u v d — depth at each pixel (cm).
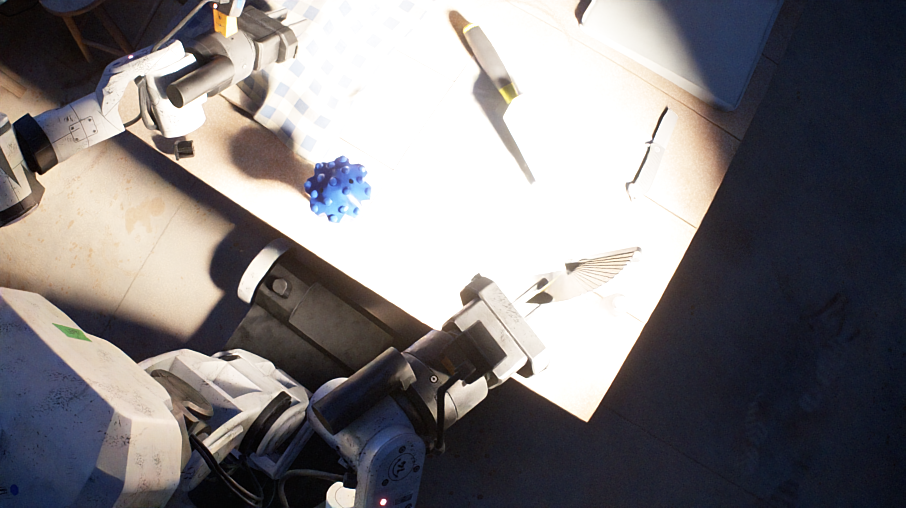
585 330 107.4
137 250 189.5
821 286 189.4
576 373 106.4
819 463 181.6
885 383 185.1
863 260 190.7
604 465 181.7
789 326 187.6
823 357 186.3
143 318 186.6
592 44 114.6
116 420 49.1
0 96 197.0
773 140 195.9
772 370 185.7
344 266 108.6
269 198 110.2
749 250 190.8
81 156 193.7
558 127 106.3
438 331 68.4
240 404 96.9
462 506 179.9
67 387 48.5
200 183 192.5
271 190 110.4
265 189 110.4
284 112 108.6
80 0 153.7
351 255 108.9
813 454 182.0
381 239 109.3
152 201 191.6
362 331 167.4
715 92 111.5
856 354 186.4
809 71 199.6
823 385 185.0
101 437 47.2
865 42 201.9
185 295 187.7
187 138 111.7
